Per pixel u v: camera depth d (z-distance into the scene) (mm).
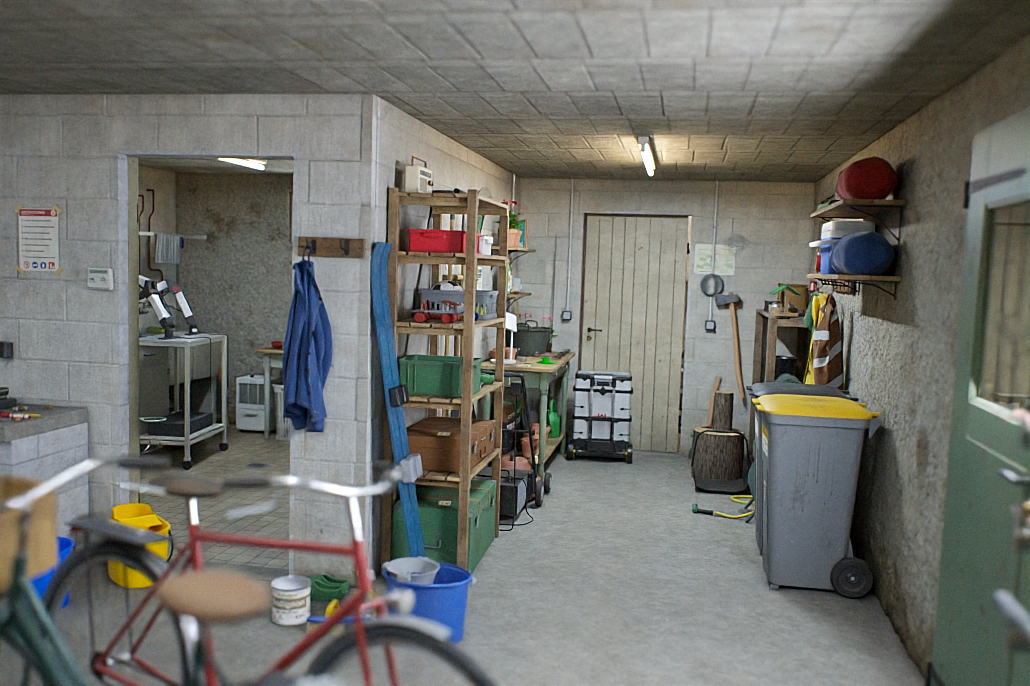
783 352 7329
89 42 3224
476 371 4527
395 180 4397
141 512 4408
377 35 2986
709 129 4701
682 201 7373
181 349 7391
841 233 4631
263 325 8149
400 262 4320
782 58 3113
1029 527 2437
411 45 3107
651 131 4834
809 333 7051
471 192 4193
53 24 2985
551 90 3811
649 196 7419
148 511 4390
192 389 8043
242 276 8144
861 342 5020
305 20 2829
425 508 4438
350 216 4096
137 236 4511
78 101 4296
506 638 3732
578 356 7693
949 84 3434
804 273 7245
